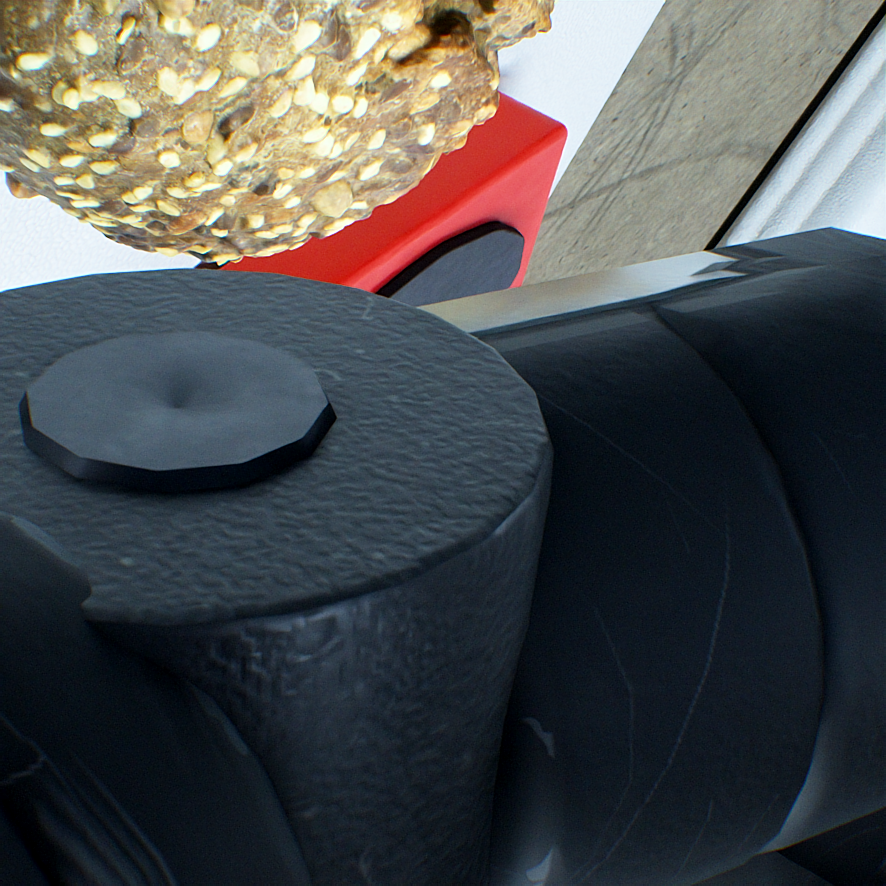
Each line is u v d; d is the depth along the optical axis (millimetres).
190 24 214
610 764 55
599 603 54
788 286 65
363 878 51
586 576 54
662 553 55
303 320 60
